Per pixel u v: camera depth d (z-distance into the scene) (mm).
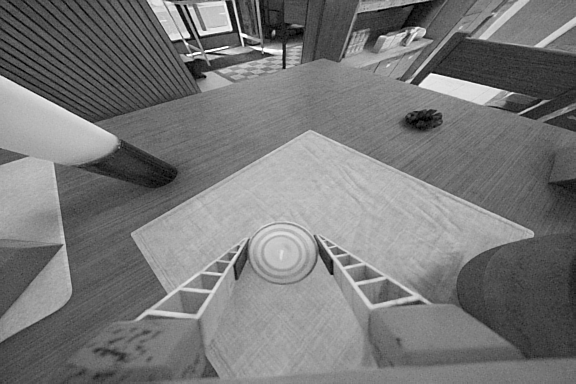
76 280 132
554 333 57
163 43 1103
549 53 303
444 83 1822
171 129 252
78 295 126
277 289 125
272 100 302
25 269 125
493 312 77
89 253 144
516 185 180
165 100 1422
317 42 1135
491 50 344
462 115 263
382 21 1286
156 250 144
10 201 175
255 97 310
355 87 328
